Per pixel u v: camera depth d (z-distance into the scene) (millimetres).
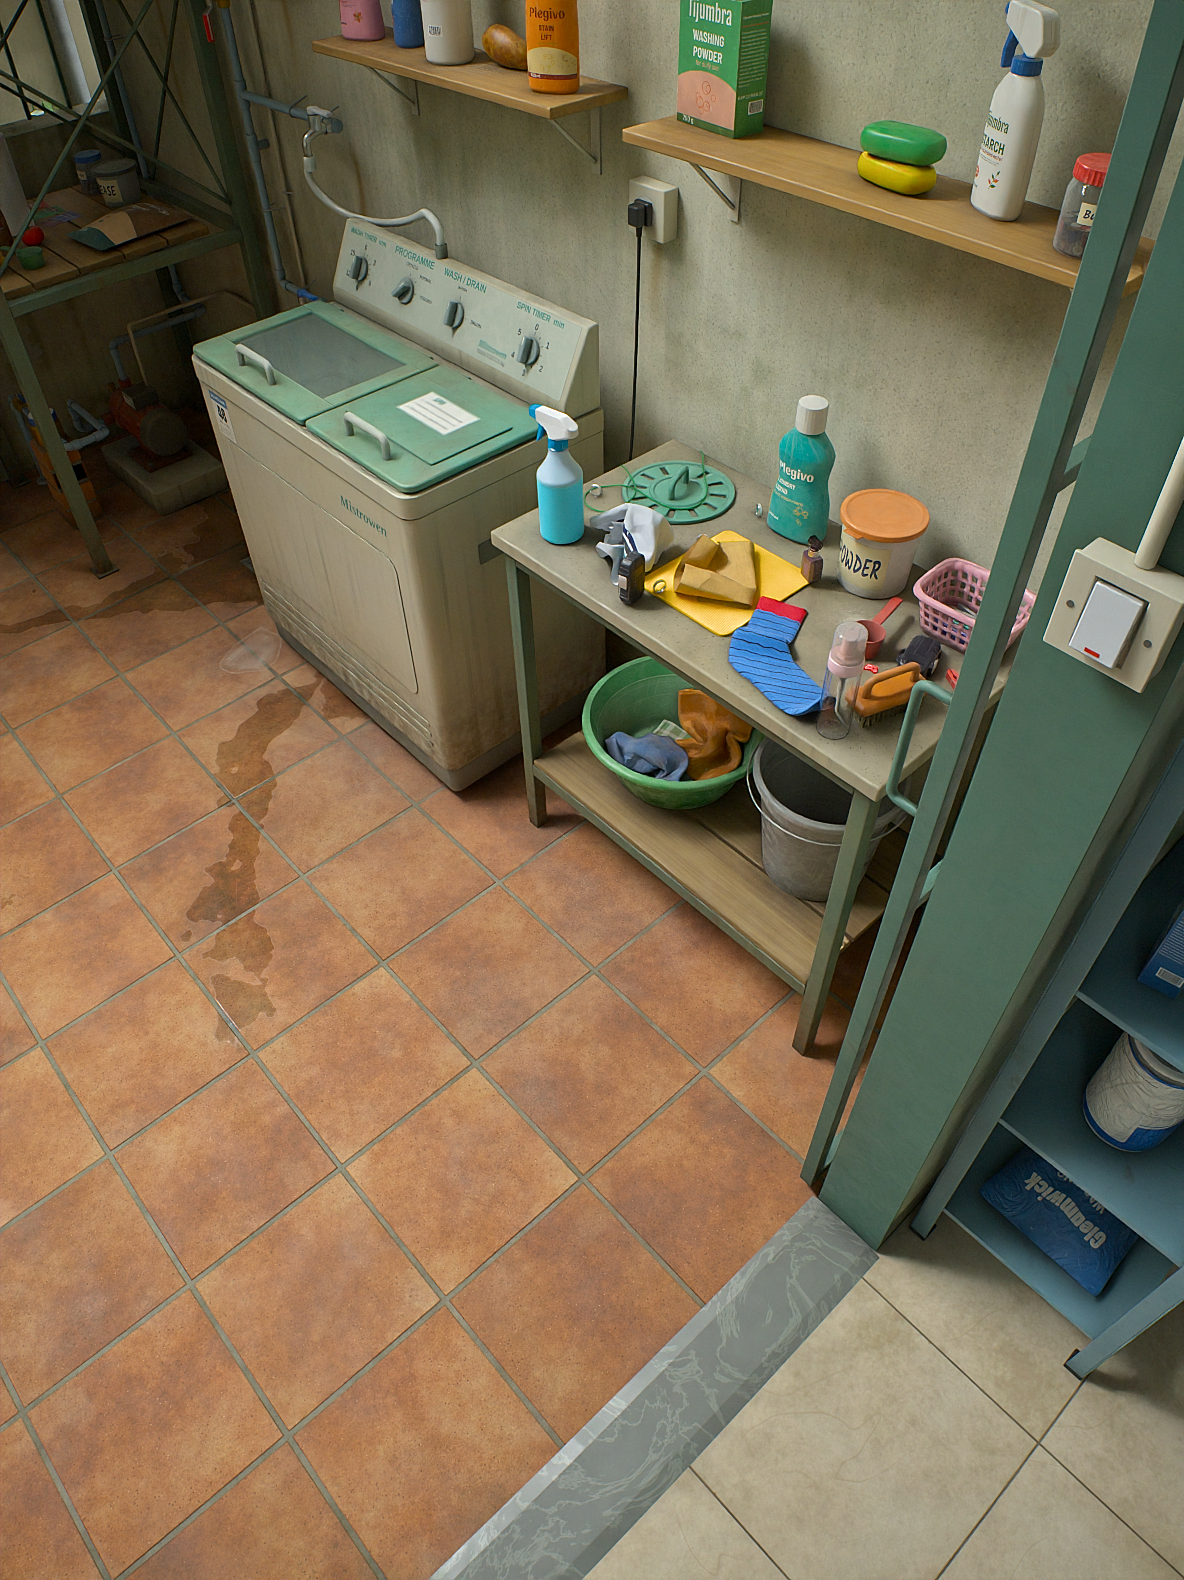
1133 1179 1336
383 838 2351
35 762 2536
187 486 3234
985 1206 1635
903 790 1796
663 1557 1447
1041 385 1418
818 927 1902
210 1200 1807
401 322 2212
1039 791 959
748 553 1707
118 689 2705
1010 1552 1435
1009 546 850
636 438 2116
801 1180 1813
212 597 2956
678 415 1990
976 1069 1294
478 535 1972
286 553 2369
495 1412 1579
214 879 2282
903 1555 1439
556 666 2359
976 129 1301
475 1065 1976
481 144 2003
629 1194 1804
